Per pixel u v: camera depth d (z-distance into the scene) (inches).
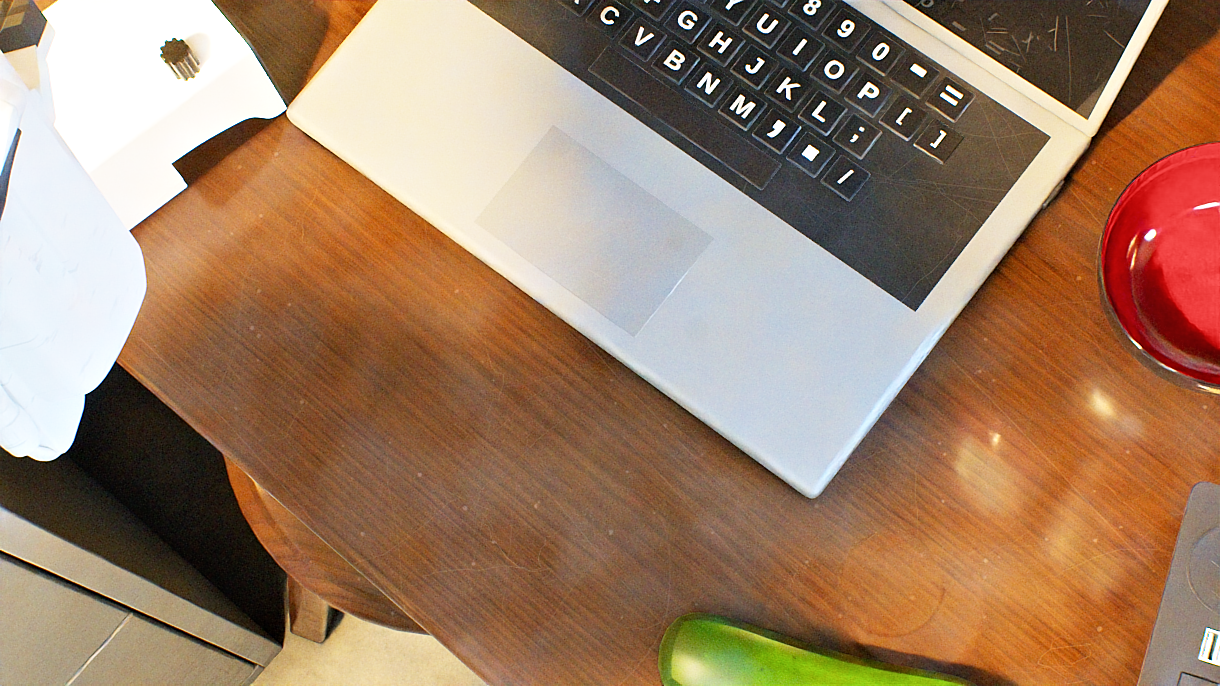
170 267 42.87
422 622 40.59
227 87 40.89
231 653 66.71
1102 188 41.60
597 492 40.91
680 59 42.31
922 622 39.74
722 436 40.98
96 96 40.14
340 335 42.19
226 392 42.09
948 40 41.82
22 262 24.83
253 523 53.55
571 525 40.79
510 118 42.39
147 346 42.48
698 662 37.71
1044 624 39.54
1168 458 40.14
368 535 41.09
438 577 40.76
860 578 40.05
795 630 39.91
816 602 40.01
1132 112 41.94
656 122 42.09
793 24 42.36
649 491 40.83
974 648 39.54
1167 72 42.09
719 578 40.28
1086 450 40.31
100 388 73.08
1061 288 41.15
